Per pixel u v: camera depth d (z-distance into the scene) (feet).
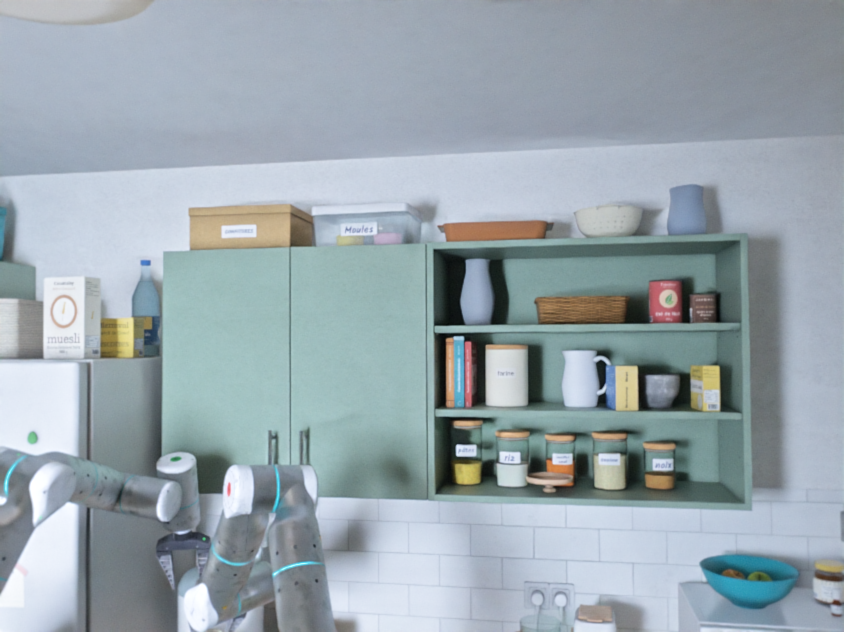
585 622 6.735
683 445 7.466
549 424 7.697
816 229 7.370
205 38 4.953
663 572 7.513
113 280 8.665
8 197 8.928
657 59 5.367
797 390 7.363
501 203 7.911
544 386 7.716
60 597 6.229
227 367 7.232
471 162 7.977
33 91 5.961
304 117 6.685
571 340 7.680
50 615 6.241
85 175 8.760
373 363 6.983
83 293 6.872
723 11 4.595
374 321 6.992
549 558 7.710
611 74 5.661
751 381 7.439
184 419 7.295
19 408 6.339
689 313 7.487
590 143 7.613
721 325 6.497
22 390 6.338
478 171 7.962
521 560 7.758
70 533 6.228
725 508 6.418
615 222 6.942
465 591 7.850
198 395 7.276
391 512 8.007
